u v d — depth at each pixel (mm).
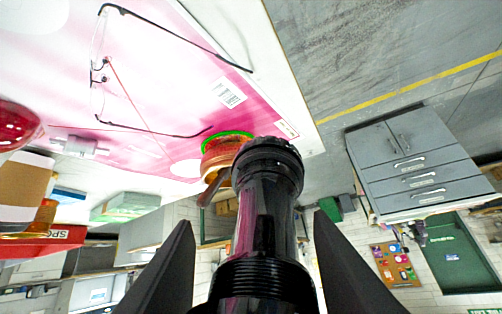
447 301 3378
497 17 1140
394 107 1790
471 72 1521
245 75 231
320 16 1000
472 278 3454
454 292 3463
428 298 3493
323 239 53
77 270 4462
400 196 1569
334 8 976
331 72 1331
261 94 262
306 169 2851
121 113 256
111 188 462
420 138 1654
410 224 2327
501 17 1144
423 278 3613
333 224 54
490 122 2327
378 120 1922
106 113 252
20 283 3384
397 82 1506
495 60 1443
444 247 3754
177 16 167
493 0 1050
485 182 1375
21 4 147
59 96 221
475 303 3232
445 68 1444
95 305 4462
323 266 56
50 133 271
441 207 1430
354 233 4363
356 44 1169
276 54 213
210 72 221
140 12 161
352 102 1644
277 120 317
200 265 2406
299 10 962
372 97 1622
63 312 3751
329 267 50
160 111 263
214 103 264
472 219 3605
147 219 2626
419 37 1186
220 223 3036
